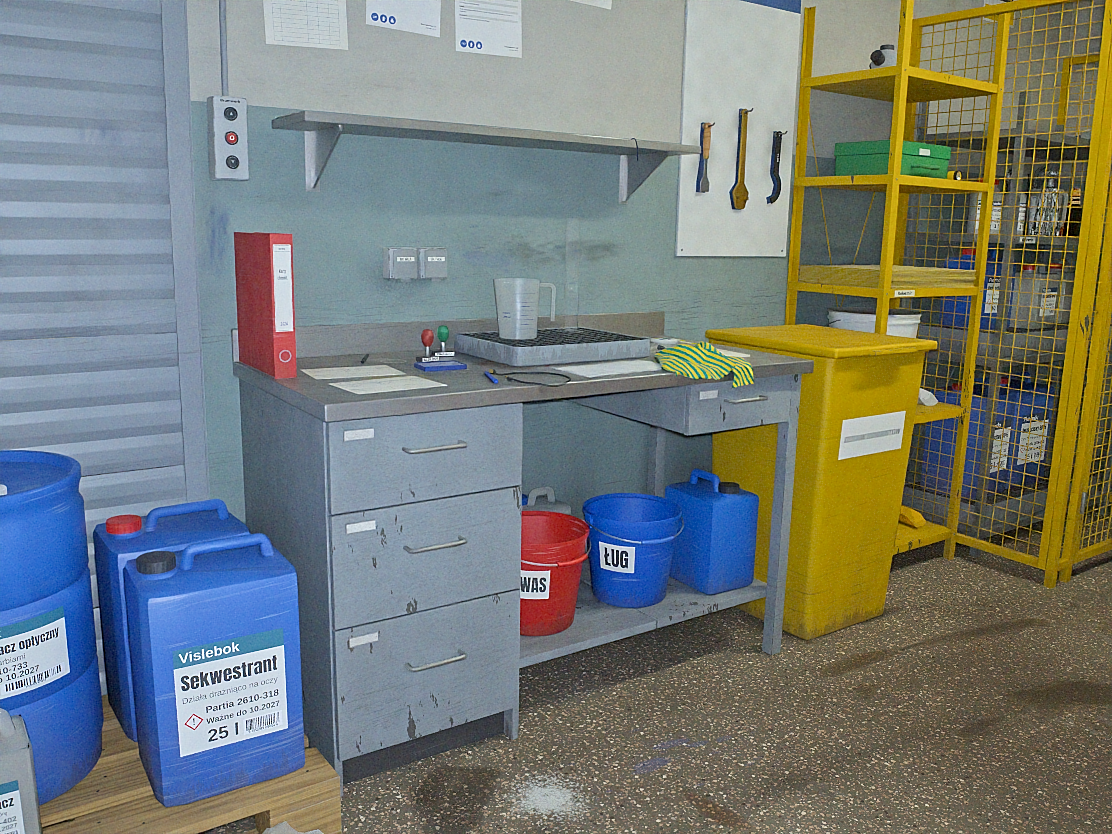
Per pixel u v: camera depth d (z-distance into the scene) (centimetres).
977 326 338.1
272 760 179.9
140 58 203.2
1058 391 437.8
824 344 267.0
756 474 290.4
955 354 357.4
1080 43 413.1
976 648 279.0
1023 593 323.2
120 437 213.8
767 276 331.7
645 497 273.8
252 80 221.1
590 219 284.0
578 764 214.7
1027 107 325.7
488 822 192.7
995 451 371.2
